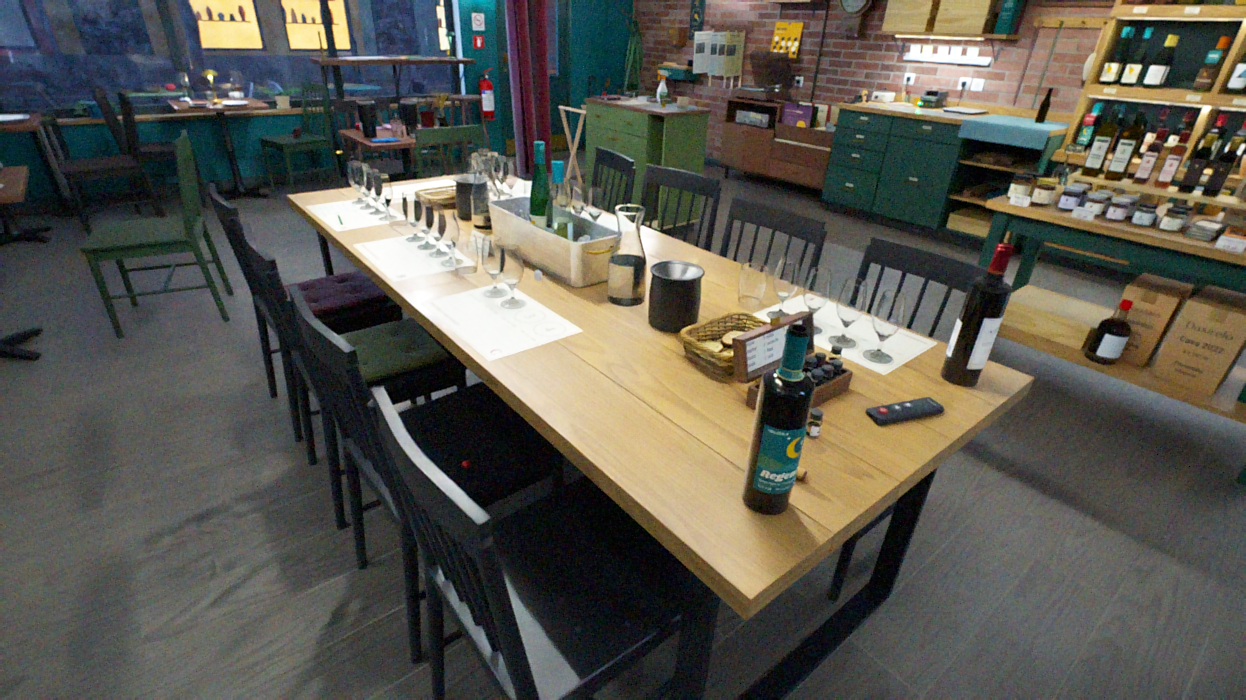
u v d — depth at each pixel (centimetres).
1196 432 247.7
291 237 423.1
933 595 170.8
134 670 143.4
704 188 243.2
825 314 155.6
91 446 215.6
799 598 168.3
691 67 666.7
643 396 118.2
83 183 475.0
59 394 243.5
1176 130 367.5
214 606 159.6
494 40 634.2
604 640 104.7
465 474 141.6
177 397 244.6
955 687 146.8
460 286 163.7
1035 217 244.0
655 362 130.4
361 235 198.6
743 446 105.1
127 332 291.8
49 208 463.3
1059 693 146.4
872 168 489.4
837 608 165.8
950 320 337.5
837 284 380.0
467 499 74.5
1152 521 200.4
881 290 373.6
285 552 176.3
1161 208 253.4
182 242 281.9
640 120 421.7
